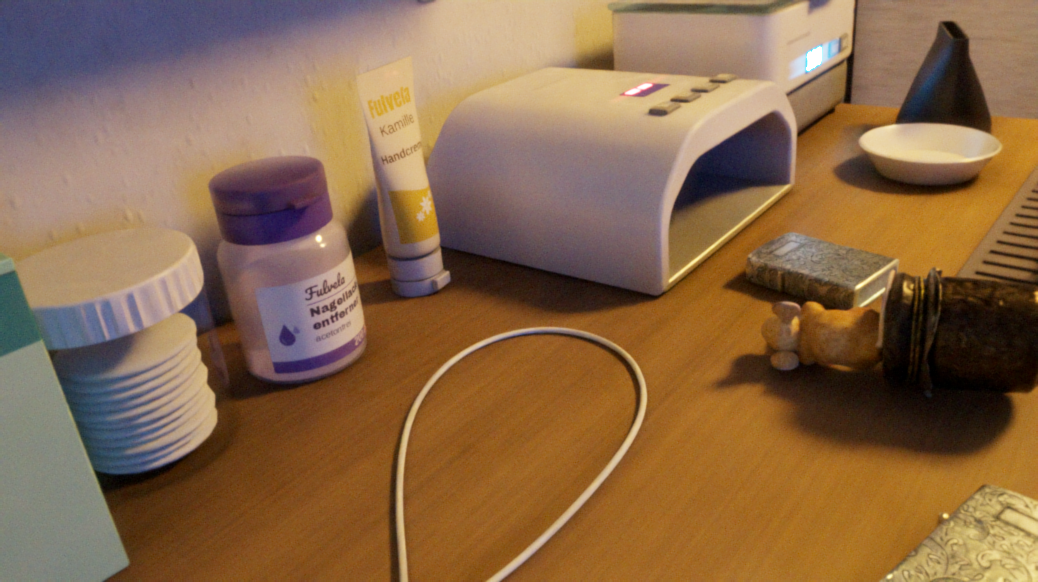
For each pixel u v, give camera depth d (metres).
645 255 0.433
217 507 0.318
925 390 0.326
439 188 0.507
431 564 0.281
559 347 0.404
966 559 0.242
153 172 0.424
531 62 0.650
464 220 0.504
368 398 0.378
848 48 0.690
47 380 0.257
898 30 1.170
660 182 0.424
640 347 0.397
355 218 0.539
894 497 0.290
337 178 0.521
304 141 0.495
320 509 0.312
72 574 0.277
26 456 0.257
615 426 0.342
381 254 0.528
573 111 0.477
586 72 0.559
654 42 0.614
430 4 0.553
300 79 0.484
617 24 0.628
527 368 0.389
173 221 0.439
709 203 0.537
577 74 0.556
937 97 0.600
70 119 0.386
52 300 0.294
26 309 0.247
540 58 0.657
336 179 0.520
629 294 0.448
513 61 0.632
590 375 0.379
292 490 0.323
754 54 0.574
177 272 0.314
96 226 0.406
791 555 0.270
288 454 0.345
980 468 0.299
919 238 0.479
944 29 0.610
